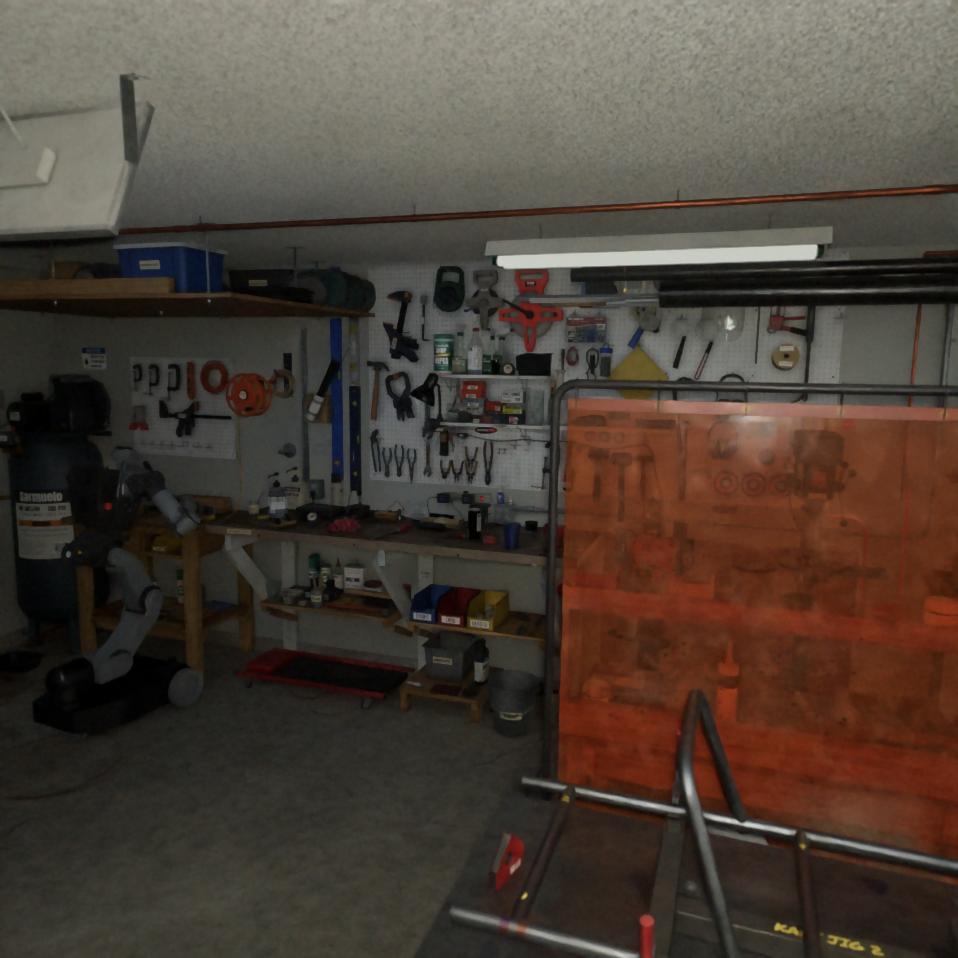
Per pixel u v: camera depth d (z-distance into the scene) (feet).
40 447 15.193
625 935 4.172
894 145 6.332
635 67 4.717
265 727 12.747
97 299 10.981
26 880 9.018
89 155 5.268
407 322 14.018
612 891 4.513
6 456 15.837
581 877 4.629
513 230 10.466
